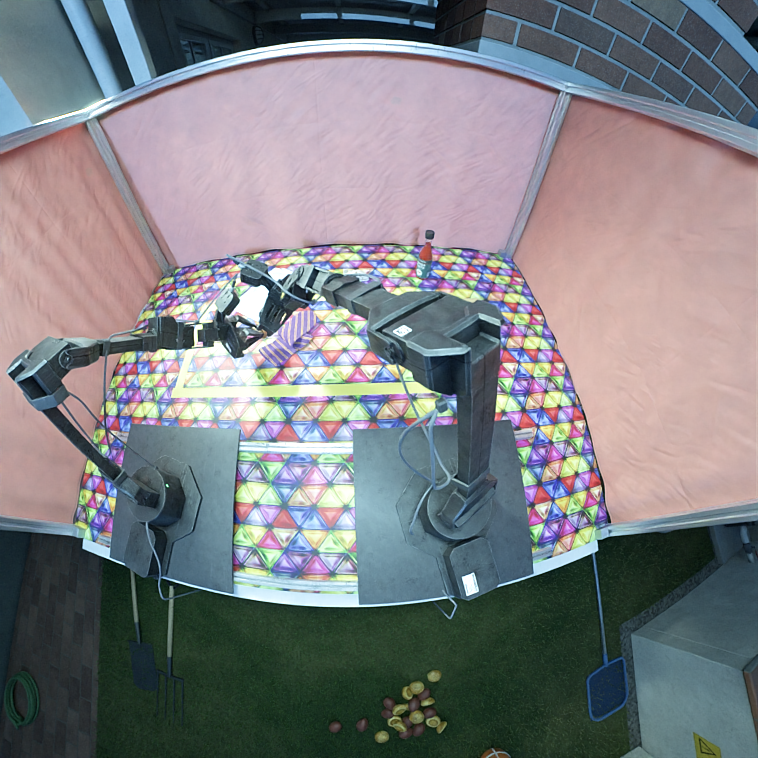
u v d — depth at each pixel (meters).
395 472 0.555
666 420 0.358
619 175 0.374
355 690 0.798
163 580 1.026
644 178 0.312
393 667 0.886
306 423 0.633
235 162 0.635
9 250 0.266
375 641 0.971
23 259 0.305
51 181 0.320
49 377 0.188
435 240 0.980
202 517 0.481
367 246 0.984
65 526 0.381
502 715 0.674
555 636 0.892
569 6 0.260
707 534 1.002
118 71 0.434
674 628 0.633
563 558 0.458
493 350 0.218
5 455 0.277
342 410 0.651
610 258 0.488
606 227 0.469
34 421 0.367
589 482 0.547
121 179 0.537
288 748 0.588
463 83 0.452
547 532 0.494
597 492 0.530
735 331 0.205
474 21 0.385
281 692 0.774
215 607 0.999
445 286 0.877
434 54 0.371
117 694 0.575
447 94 0.489
